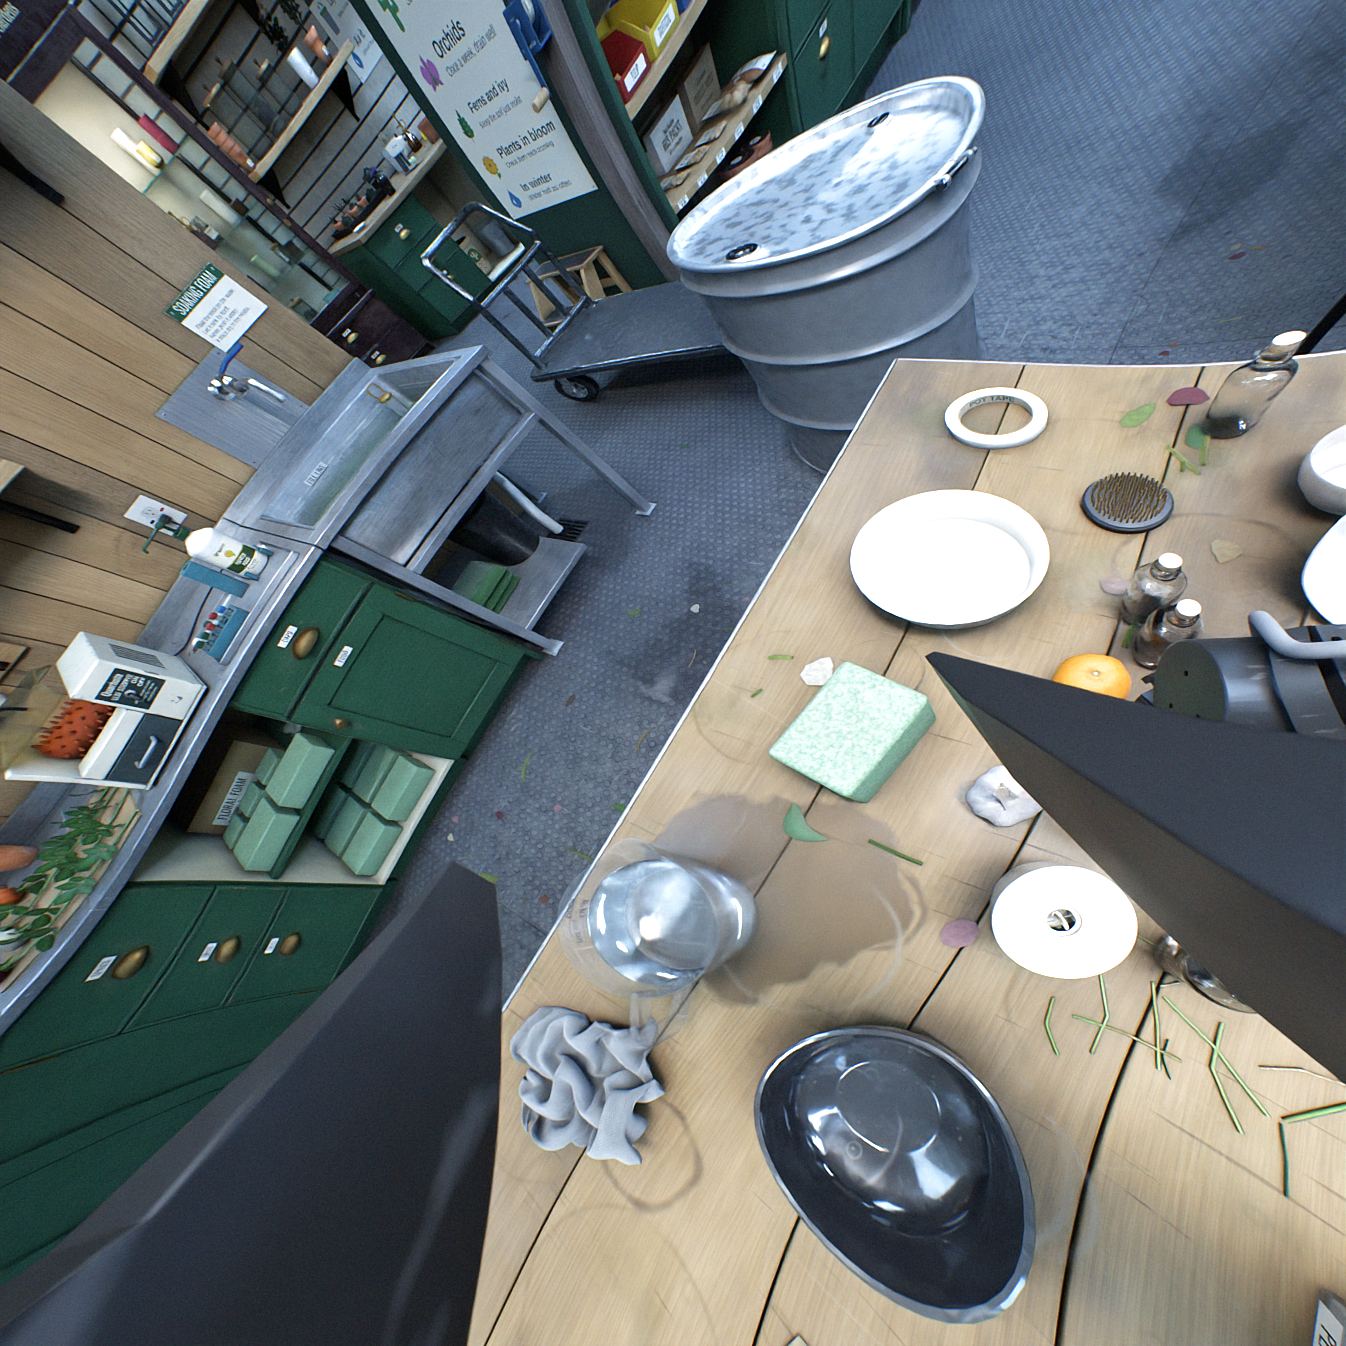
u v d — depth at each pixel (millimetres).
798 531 625
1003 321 1713
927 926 422
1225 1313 291
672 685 1689
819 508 626
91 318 1134
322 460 1531
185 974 1268
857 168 1014
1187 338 1411
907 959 417
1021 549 507
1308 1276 286
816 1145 367
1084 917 281
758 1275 368
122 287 1149
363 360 3406
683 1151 417
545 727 1823
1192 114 1728
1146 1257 304
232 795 1496
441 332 3724
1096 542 481
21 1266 1291
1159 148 1730
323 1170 57
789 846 498
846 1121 376
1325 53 1609
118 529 1287
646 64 1807
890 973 418
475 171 2159
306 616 1258
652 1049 465
